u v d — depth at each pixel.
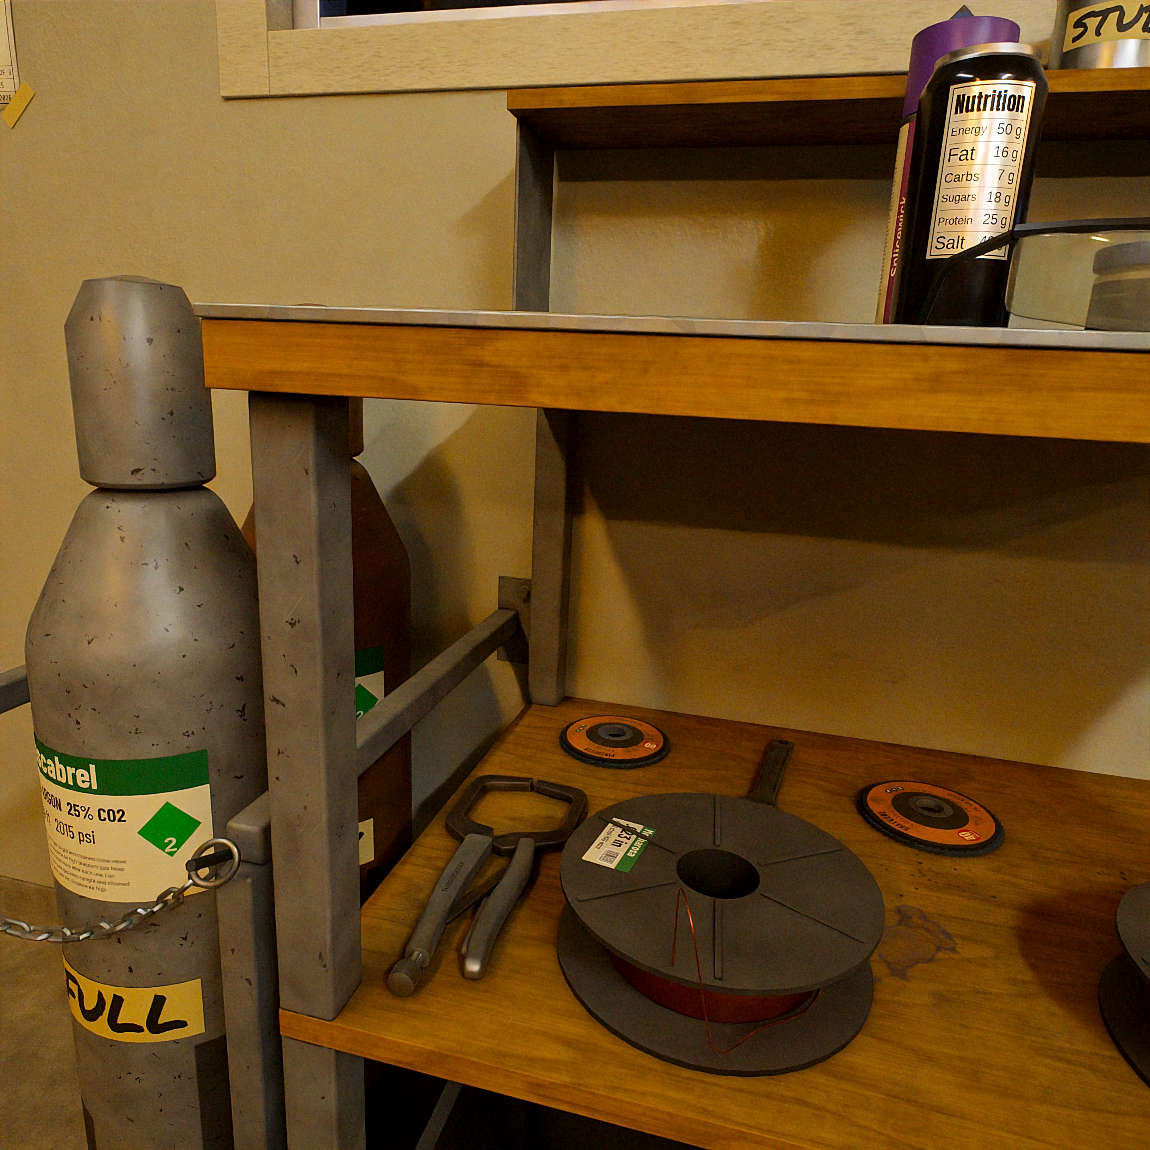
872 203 0.741
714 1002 0.457
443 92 0.814
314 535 0.387
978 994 0.498
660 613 0.881
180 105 0.887
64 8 0.895
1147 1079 0.438
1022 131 0.437
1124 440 0.275
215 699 0.566
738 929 0.463
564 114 0.682
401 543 0.829
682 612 0.875
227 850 0.462
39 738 0.569
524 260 0.741
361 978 0.484
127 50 0.888
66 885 0.586
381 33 0.810
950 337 0.279
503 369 0.324
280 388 0.350
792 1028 0.460
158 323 0.534
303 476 0.380
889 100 0.611
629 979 0.485
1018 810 0.717
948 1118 0.413
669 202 0.785
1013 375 0.279
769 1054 0.441
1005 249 0.453
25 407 1.031
